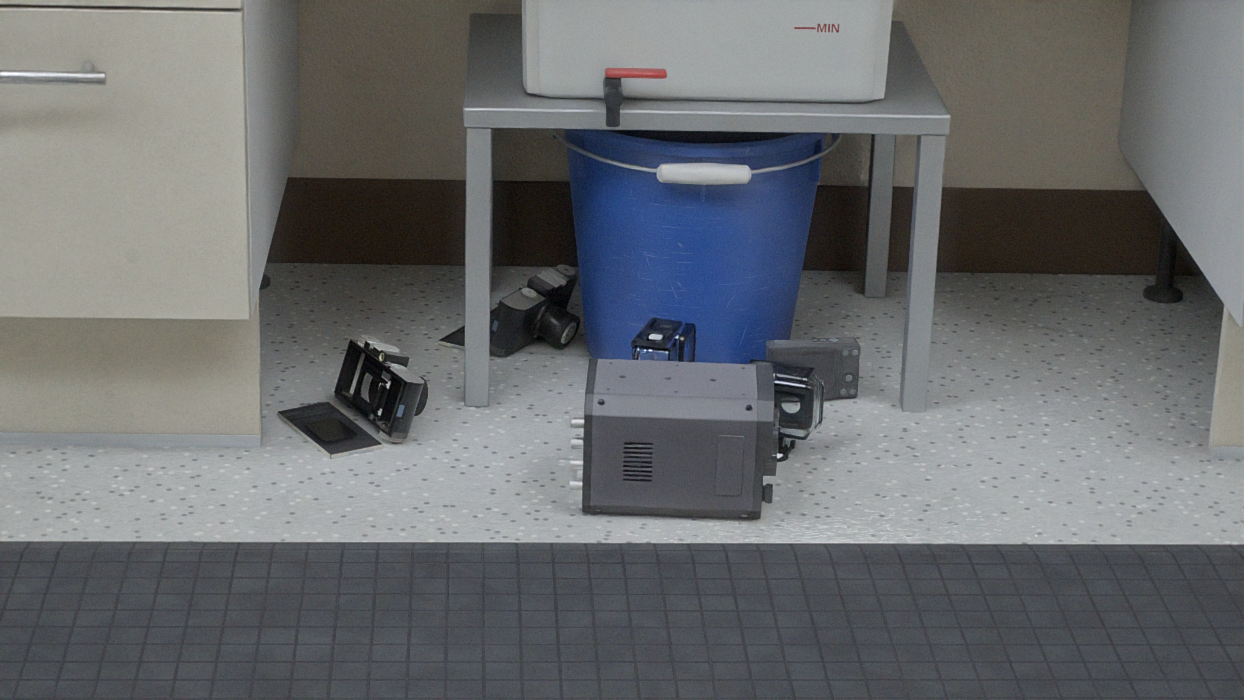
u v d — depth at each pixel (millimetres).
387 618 2258
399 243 3077
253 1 2474
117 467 2551
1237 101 2562
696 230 2689
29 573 2317
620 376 2484
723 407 2437
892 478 2575
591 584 2326
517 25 2879
